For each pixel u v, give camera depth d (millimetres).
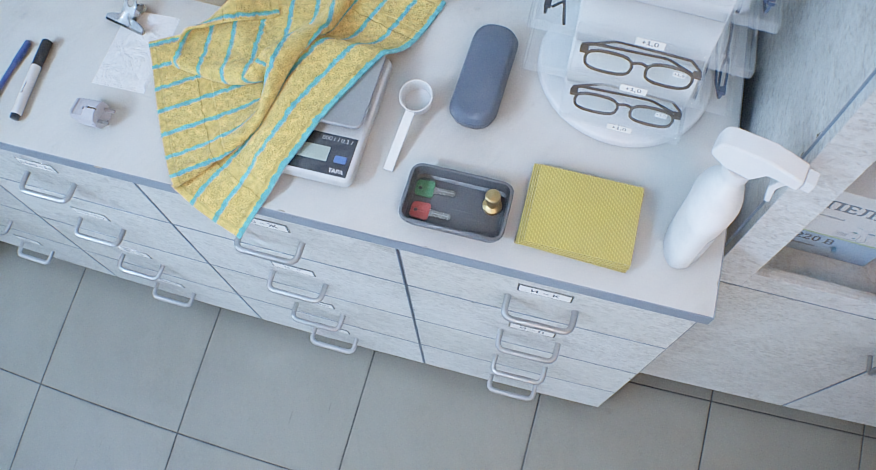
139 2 1084
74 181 1138
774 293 1053
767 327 1192
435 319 1304
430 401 1748
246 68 996
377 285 1201
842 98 657
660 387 1736
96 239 1329
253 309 1686
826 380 1374
